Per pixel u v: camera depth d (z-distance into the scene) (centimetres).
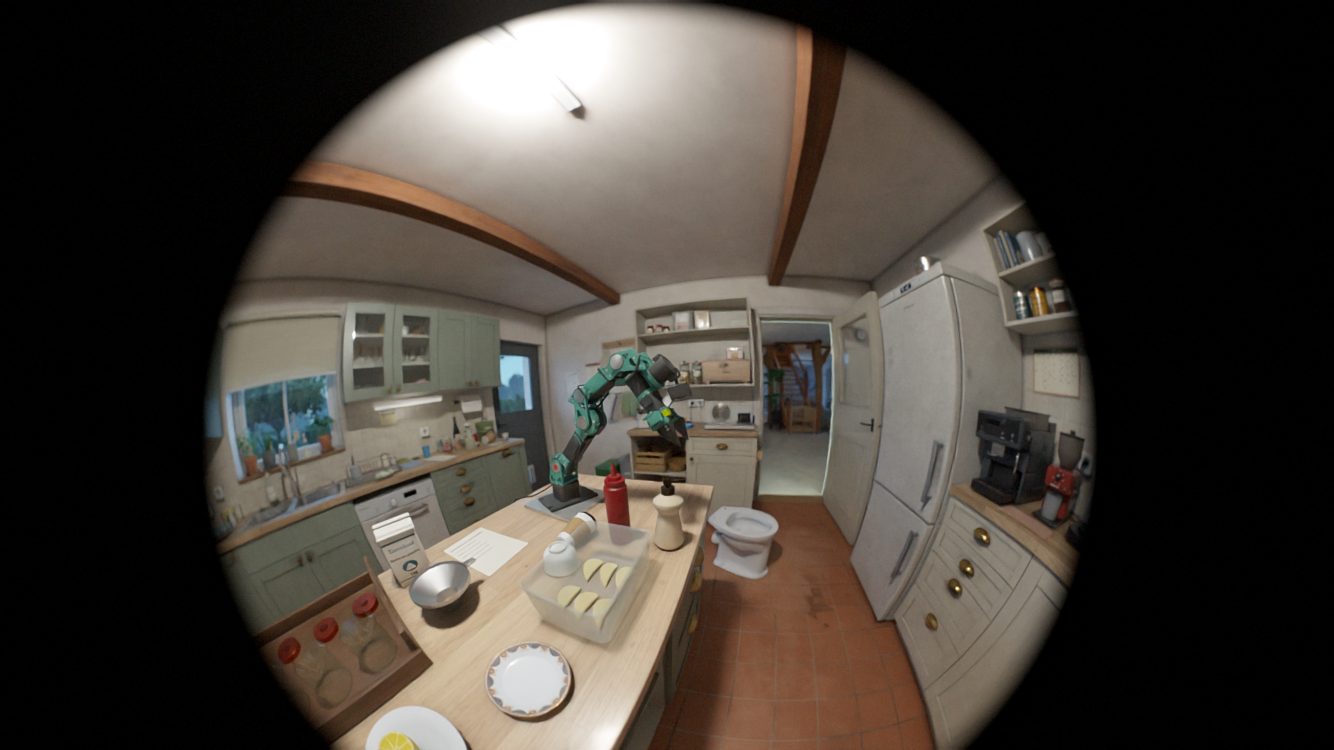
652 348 250.9
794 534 176.2
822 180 57.7
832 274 160.4
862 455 142.3
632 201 98.3
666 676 50.1
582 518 56.1
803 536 170.7
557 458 72.5
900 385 82.2
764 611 107.1
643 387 55.6
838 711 36.3
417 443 150.0
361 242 44.6
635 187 86.0
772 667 70.9
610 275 200.6
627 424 283.3
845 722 29.7
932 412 58.8
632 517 67.4
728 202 95.9
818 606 99.1
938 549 49.1
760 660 76.6
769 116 29.5
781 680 62.6
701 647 90.9
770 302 198.8
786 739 33.7
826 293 174.3
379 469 108.8
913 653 36.8
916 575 59.2
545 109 27.2
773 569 140.8
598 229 124.6
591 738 12.6
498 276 160.1
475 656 20.8
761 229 119.1
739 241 139.3
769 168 61.5
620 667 23.4
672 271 198.7
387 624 18.3
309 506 40.8
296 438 49.6
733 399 235.0
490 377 192.5
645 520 65.4
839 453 187.1
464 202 64.9
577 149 53.7
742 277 201.7
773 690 58.8
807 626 88.3
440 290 146.9
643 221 119.6
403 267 91.3
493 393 239.2
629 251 158.9
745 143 48.6
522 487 207.2
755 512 153.7
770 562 148.6
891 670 40.6
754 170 65.5
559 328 288.9
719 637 95.5
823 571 125.9
